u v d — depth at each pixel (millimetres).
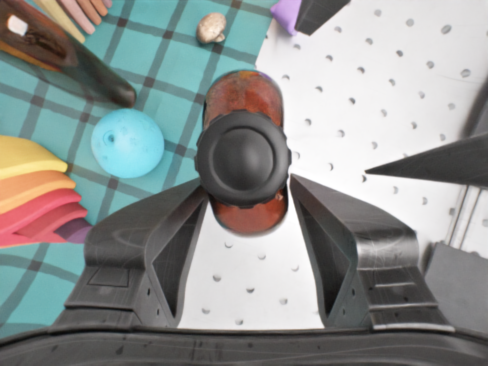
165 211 89
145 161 314
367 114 377
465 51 377
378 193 376
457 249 347
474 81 376
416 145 376
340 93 378
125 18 381
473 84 376
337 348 57
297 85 379
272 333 63
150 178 377
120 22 381
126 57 382
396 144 376
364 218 83
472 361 56
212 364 54
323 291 102
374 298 65
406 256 72
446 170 62
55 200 323
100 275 70
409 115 376
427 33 377
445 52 377
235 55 380
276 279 376
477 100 375
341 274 104
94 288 67
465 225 353
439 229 374
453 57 377
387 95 377
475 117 375
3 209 286
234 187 82
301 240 376
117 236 73
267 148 80
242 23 380
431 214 374
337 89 378
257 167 80
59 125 382
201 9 380
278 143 79
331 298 101
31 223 302
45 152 355
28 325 379
